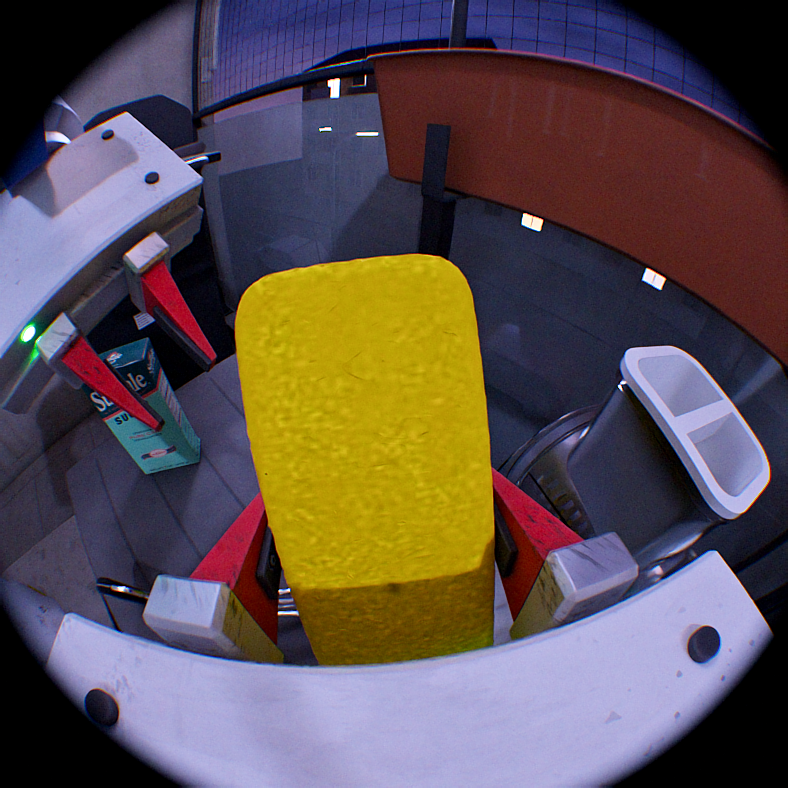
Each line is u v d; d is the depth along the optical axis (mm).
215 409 449
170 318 101
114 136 75
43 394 820
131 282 95
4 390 55
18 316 53
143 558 279
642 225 188
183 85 672
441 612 72
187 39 522
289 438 65
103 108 492
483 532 72
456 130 238
